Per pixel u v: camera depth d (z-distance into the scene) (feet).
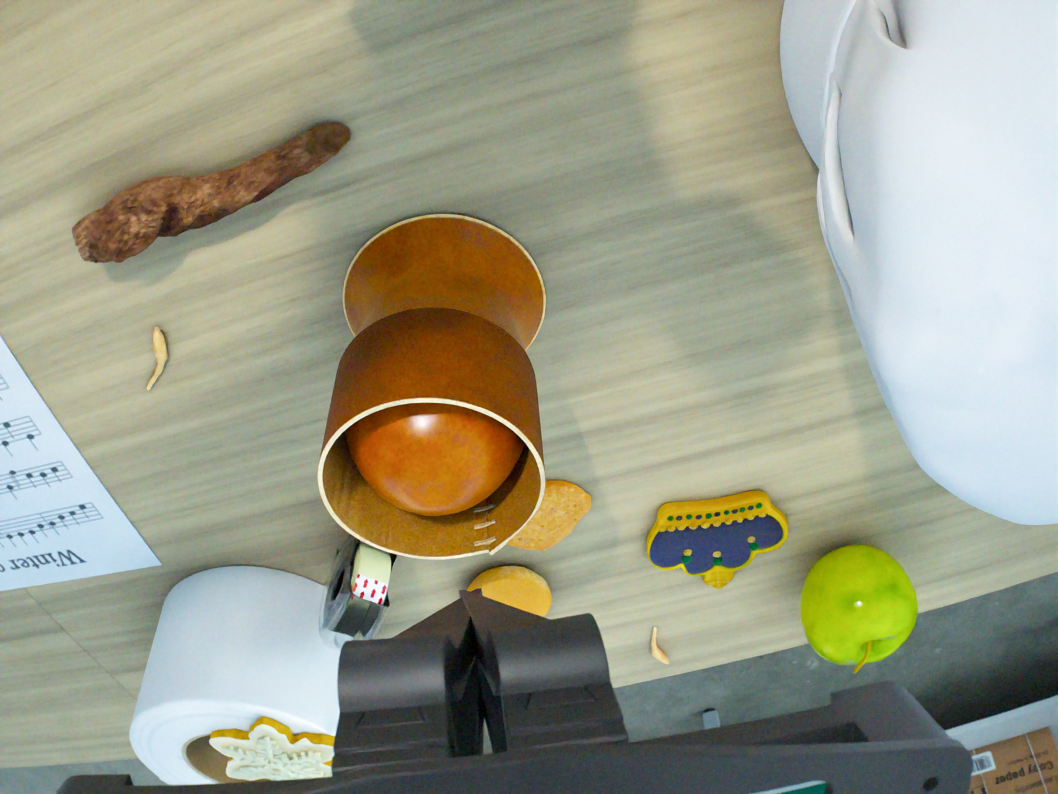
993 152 0.679
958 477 0.894
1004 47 0.651
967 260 0.727
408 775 0.380
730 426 1.678
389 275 1.371
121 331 1.506
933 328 0.780
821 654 1.826
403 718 0.498
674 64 1.240
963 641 7.360
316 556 1.883
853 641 1.753
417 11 1.183
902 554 1.939
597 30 1.207
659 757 0.388
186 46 1.195
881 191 0.760
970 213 0.705
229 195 1.281
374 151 1.317
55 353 1.530
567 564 1.913
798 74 1.150
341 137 1.284
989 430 0.816
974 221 0.707
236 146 1.301
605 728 0.473
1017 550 1.957
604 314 1.514
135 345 1.526
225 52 1.206
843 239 0.921
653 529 1.833
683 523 1.803
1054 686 8.062
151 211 1.275
